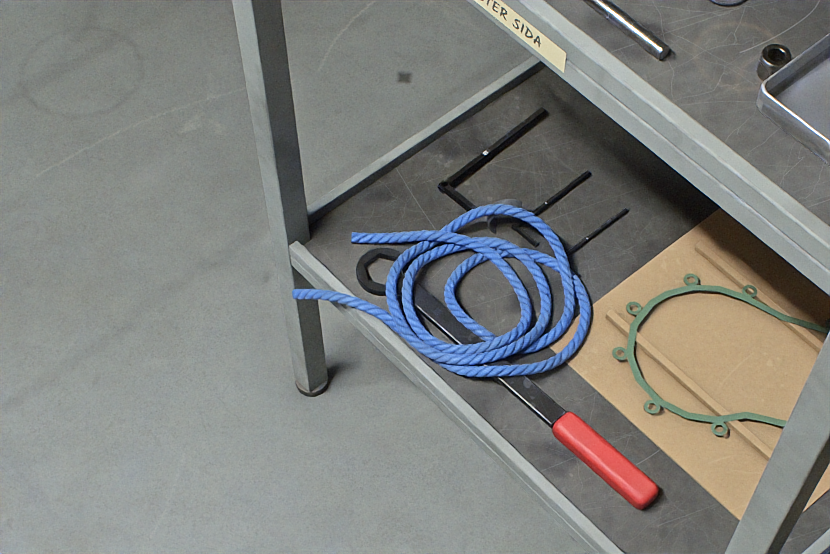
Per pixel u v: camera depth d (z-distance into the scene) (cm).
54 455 167.5
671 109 80.4
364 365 174.1
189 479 166.3
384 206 148.4
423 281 143.9
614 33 85.0
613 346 140.2
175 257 181.3
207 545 162.4
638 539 130.7
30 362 173.6
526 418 136.5
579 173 150.8
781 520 99.0
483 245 143.4
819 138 79.4
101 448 168.1
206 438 168.9
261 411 170.8
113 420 169.9
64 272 180.0
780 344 140.7
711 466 134.1
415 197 149.0
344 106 193.7
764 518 100.7
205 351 174.7
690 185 150.3
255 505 164.9
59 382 172.3
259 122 128.8
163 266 180.6
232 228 183.6
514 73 155.5
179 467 167.1
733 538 106.5
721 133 81.5
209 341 175.4
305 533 163.3
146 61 197.0
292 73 196.4
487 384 138.3
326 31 200.2
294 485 166.2
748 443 135.1
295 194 138.2
